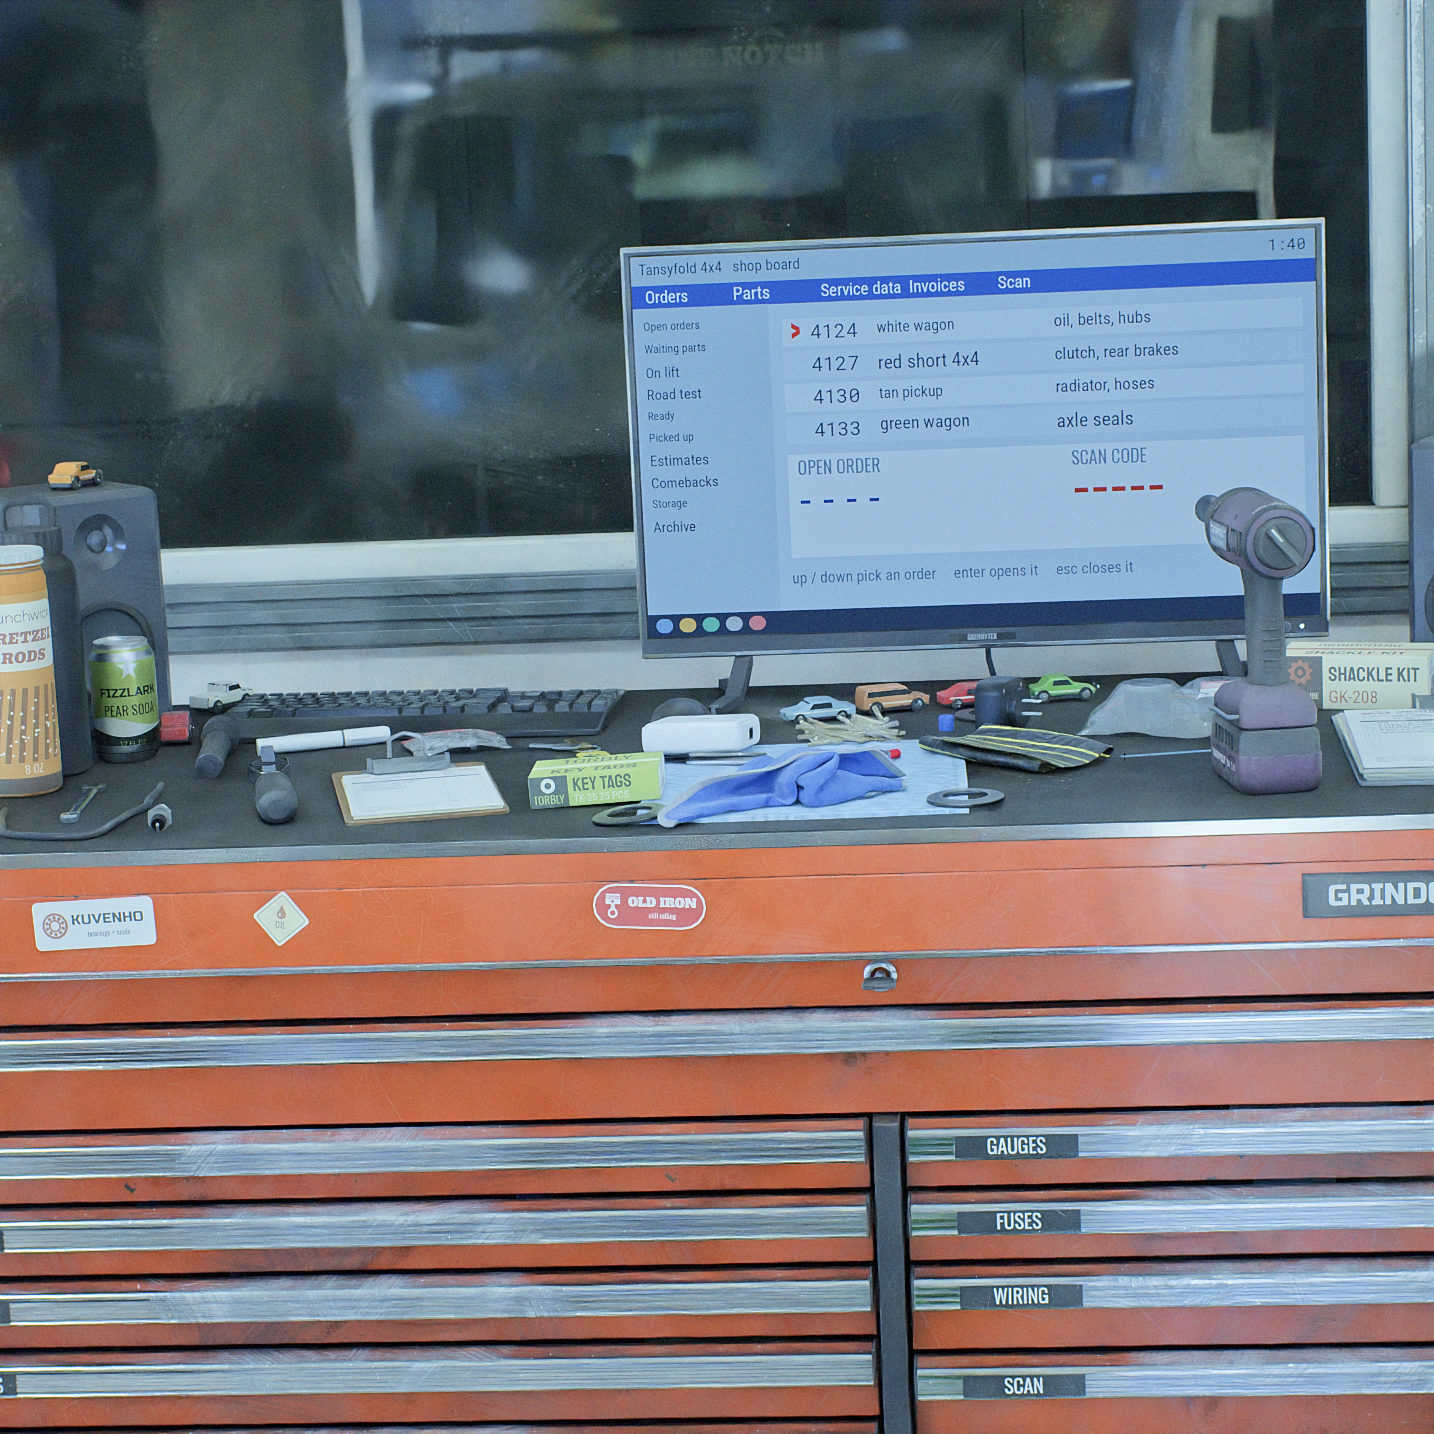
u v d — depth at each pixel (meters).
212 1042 3.118
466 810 3.159
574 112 7.546
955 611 3.627
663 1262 3.155
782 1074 3.114
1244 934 3.015
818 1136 3.089
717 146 7.517
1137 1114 3.085
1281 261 3.534
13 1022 3.154
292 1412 3.211
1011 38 7.442
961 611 3.626
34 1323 3.181
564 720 3.554
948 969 3.076
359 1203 3.161
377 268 7.645
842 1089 3.112
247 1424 3.408
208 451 7.750
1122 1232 3.084
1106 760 3.278
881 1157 3.098
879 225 7.538
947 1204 3.094
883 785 3.136
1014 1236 3.124
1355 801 3.044
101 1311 3.175
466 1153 3.118
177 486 7.770
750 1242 3.145
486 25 7.527
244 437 7.738
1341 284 7.484
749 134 7.507
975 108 7.476
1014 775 3.228
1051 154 7.483
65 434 7.769
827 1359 3.127
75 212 7.675
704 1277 3.135
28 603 3.315
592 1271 3.159
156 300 7.697
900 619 3.633
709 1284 3.125
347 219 7.630
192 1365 3.180
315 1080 3.150
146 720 3.496
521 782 3.305
